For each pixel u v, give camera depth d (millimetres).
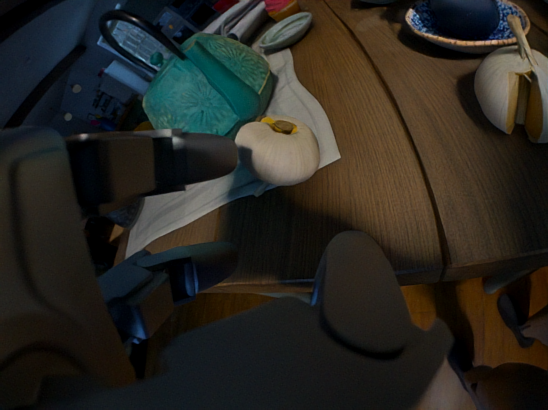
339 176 140
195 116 196
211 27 301
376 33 138
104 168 57
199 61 139
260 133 130
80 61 3936
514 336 311
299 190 162
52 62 2842
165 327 1717
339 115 153
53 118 5285
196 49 127
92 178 60
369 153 126
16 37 1318
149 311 85
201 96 182
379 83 129
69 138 50
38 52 2097
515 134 51
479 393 182
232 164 103
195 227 254
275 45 237
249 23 295
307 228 147
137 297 81
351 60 156
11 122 2578
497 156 61
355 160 133
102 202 62
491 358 353
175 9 2612
